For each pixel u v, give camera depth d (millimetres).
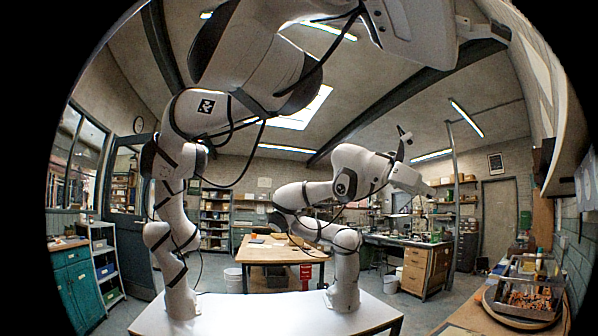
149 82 1063
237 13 71
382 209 6350
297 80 162
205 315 510
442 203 3905
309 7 74
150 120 1774
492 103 1358
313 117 2780
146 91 1191
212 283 2272
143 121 1542
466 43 696
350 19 94
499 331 222
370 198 6371
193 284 2049
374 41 119
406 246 2398
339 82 1846
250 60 112
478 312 378
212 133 3116
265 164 4991
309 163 5253
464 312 415
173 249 466
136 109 1258
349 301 706
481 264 2560
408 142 431
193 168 377
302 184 648
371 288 2620
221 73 109
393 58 1298
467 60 807
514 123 1454
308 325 580
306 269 1525
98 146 1657
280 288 2099
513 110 1200
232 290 1976
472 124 1984
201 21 615
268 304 723
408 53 103
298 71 154
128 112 1086
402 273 2397
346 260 700
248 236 2742
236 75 120
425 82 1363
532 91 379
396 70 1477
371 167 448
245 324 527
